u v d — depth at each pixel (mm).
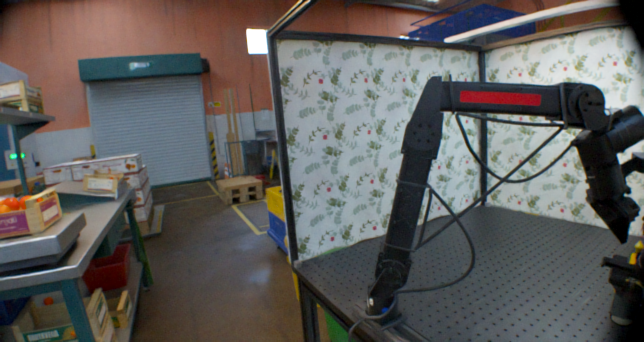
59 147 6272
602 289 607
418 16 9837
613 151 414
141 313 1968
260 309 1940
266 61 7973
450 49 1168
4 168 4395
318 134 951
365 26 9059
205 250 3027
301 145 923
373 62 1015
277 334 1682
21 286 755
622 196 430
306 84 912
